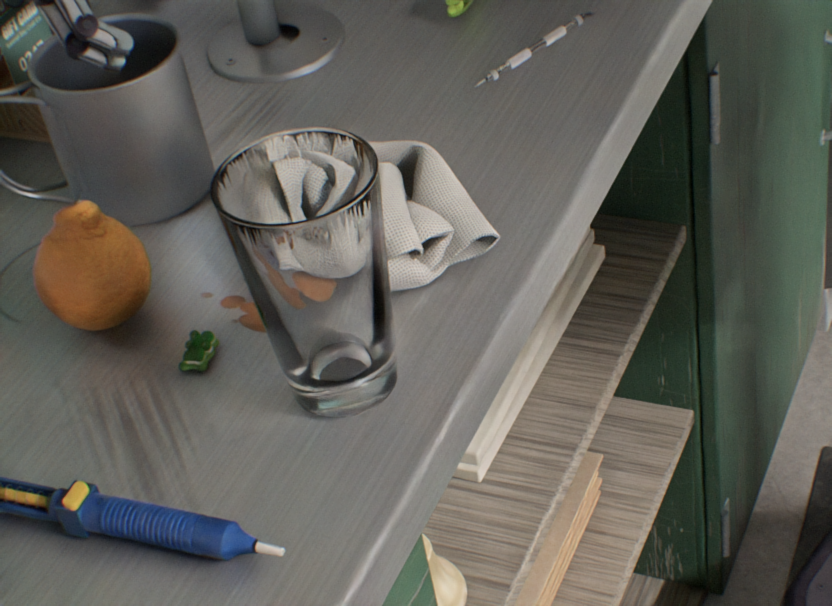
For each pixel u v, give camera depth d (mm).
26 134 1142
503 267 963
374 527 810
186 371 925
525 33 1176
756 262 1647
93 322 935
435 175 986
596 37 1159
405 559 838
